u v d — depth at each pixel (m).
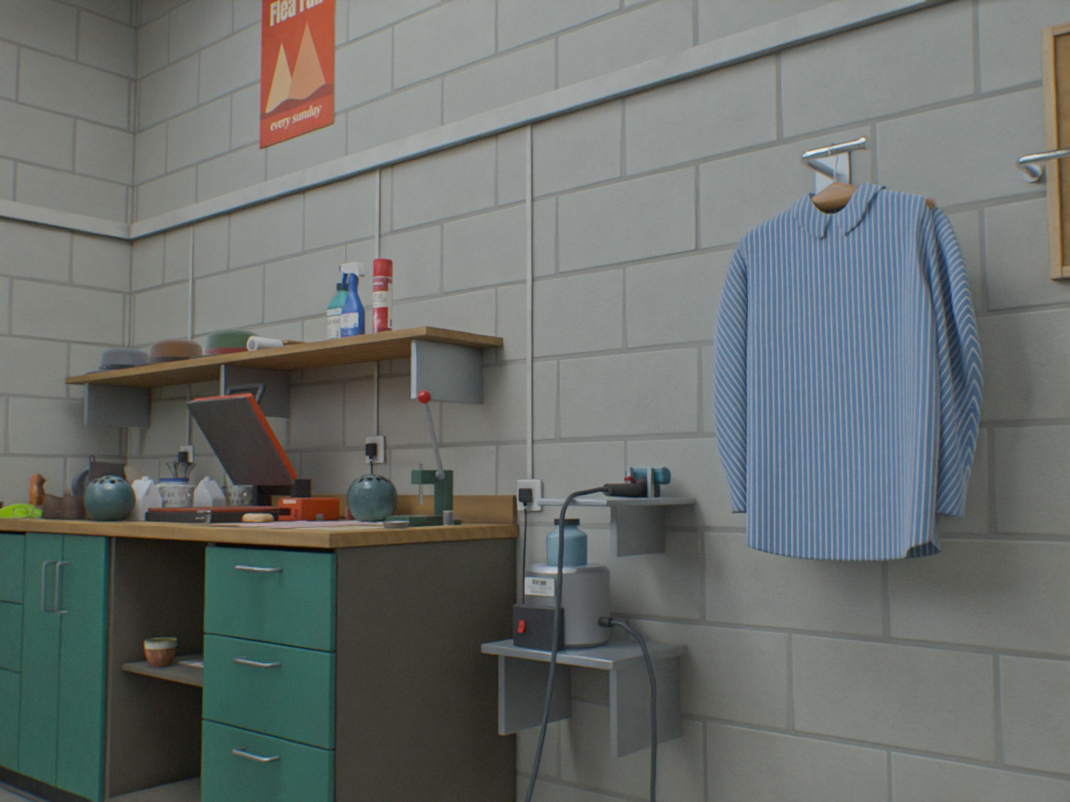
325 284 3.536
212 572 2.745
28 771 3.349
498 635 2.851
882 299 2.098
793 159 2.443
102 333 4.260
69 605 3.232
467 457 3.069
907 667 2.212
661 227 2.670
